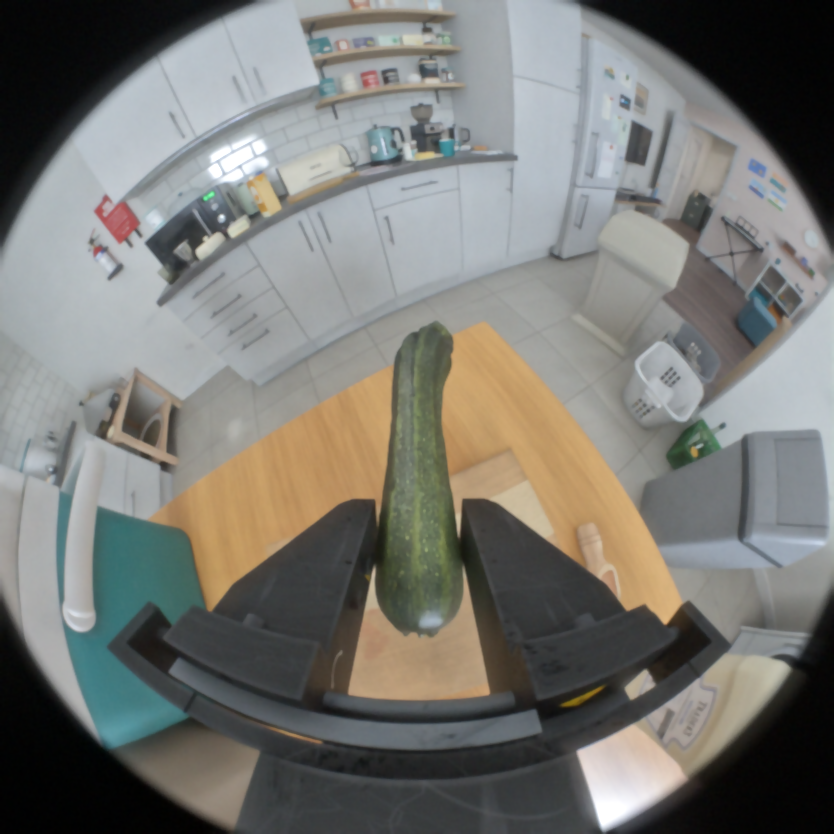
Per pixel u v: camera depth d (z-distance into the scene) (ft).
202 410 5.093
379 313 5.112
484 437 0.680
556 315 4.603
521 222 4.190
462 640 0.451
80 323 2.019
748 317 3.046
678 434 3.094
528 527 0.264
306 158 2.487
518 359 0.772
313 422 0.786
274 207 2.335
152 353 3.949
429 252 4.135
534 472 0.616
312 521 0.647
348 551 0.231
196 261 2.324
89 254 1.386
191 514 0.707
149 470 3.616
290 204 2.443
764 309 2.443
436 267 4.500
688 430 2.833
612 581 0.415
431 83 1.823
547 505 0.574
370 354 4.798
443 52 1.260
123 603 0.259
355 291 4.178
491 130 2.590
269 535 0.642
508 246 4.679
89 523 0.258
